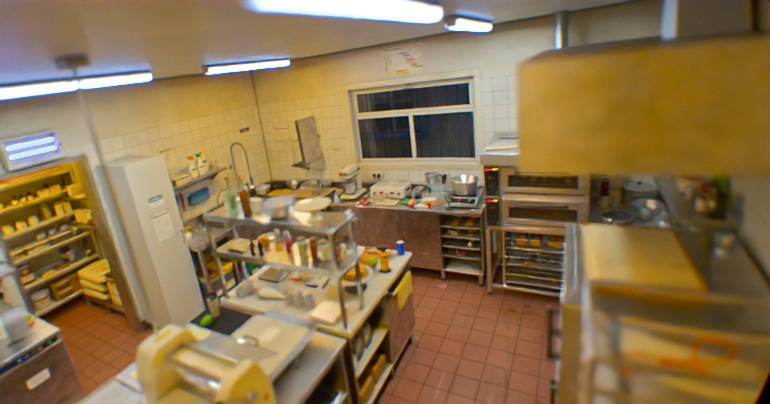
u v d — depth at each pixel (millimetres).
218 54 2714
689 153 1198
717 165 1169
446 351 3380
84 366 3894
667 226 2894
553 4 2685
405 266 3285
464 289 4233
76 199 4647
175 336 2033
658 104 1201
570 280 1725
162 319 4161
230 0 1104
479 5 2140
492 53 4011
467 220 4300
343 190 4987
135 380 2291
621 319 1430
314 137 5442
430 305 4051
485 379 3022
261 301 2955
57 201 4908
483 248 4089
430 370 3202
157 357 1941
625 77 1224
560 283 3784
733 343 1238
